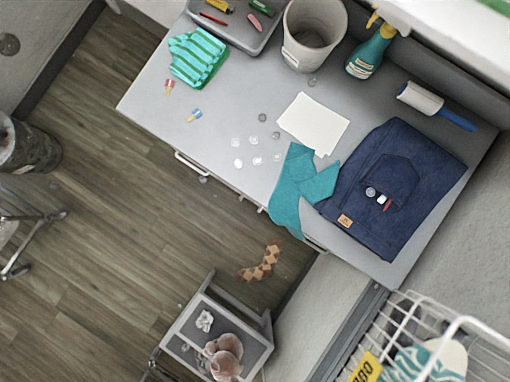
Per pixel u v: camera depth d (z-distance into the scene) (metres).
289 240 1.608
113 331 1.596
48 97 1.651
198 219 1.617
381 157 0.688
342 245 0.712
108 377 1.586
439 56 0.648
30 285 1.609
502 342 0.329
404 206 0.686
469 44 0.323
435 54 0.648
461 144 0.720
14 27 1.307
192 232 1.614
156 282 1.604
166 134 0.727
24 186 1.631
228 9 0.724
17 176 1.634
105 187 1.628
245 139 0.725
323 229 0.714
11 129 1.274
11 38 1.318
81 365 1.589
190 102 0.729
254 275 1.588
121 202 1.624
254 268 1.594
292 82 0.729
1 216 1.232
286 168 0.718
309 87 0.729
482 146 0.719
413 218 0.686
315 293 1.237
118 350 1.591
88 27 1.648
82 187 1.629
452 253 0.654
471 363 0.469
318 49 0.600
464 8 0.325
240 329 1.178
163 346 1.385
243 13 0.733
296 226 0.711
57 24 1.477
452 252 0.656
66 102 1.649
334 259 1.275
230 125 0.726
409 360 0.432
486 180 0.699
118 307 1.601
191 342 1.179
